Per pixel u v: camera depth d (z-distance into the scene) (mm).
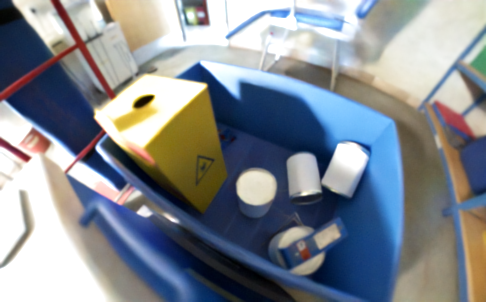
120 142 223
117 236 145
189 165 252
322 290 117
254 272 489
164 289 109
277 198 405
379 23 787
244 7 1246
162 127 171
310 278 291
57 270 62
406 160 734
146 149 161
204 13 2323
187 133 218
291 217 375
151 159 175
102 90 1267
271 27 816
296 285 123
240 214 387
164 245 256
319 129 367
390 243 140
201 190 328
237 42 1614
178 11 1602
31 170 113
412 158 738
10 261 58
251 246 343
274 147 494
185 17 2653
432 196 586
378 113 252
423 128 888
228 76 381
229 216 385
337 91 1110
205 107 232
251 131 512
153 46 1603
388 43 852
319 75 1249
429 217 529
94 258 79
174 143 201
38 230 76
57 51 845
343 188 294
